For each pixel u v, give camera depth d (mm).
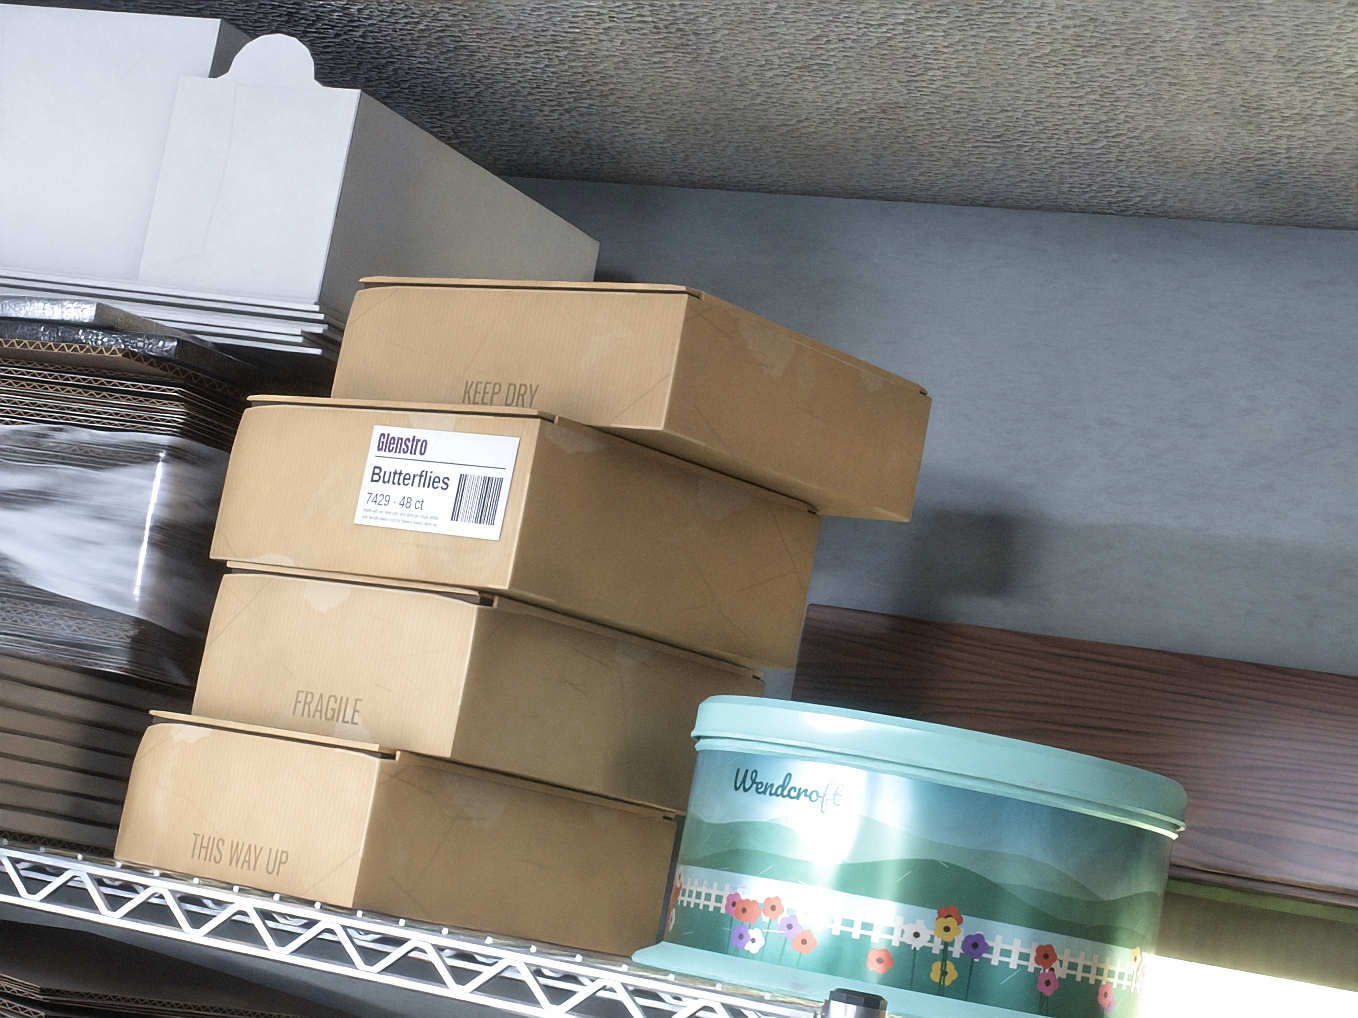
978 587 2044
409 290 1685
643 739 1663
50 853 1642
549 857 1642
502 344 1634
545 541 1562
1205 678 1940
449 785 1587
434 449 1599
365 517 1621
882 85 1850
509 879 1621
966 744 1489
